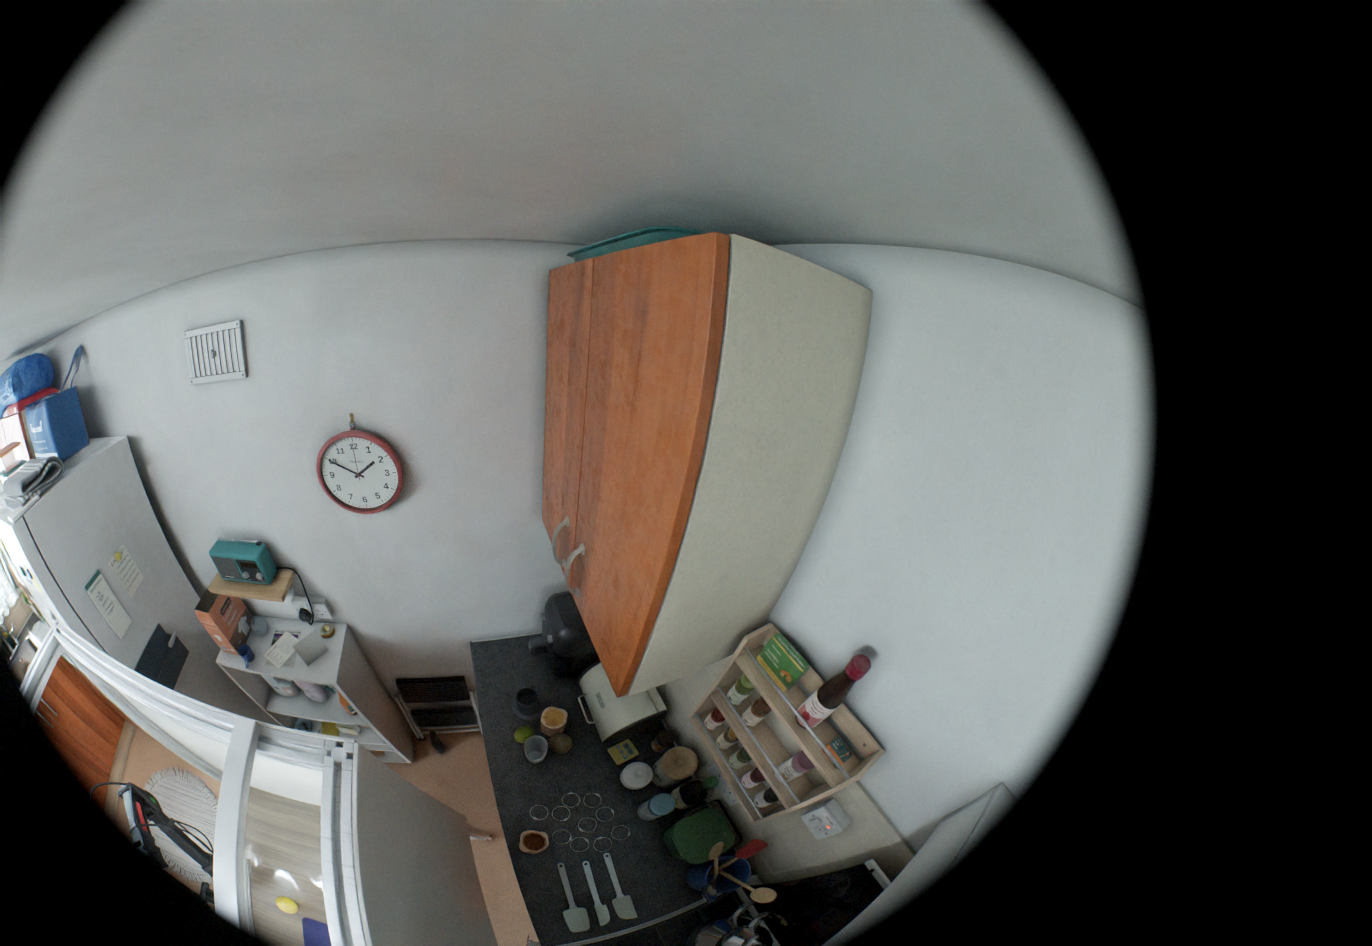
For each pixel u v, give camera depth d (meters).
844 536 0.394
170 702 0.149
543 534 1.074
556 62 0.124
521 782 0.641
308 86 0.101
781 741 0.394
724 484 0.345
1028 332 0.108
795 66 0.081
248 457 0.739
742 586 0.442
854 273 0.352
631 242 0.455
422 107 0.163
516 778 0.654
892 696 0.225
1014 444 0.138
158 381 0.566
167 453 0.633
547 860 0.383
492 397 0.884
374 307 0.730
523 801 0.577
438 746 1.169
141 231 0.160
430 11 0.071
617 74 0.132
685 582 0.389
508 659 1.110
